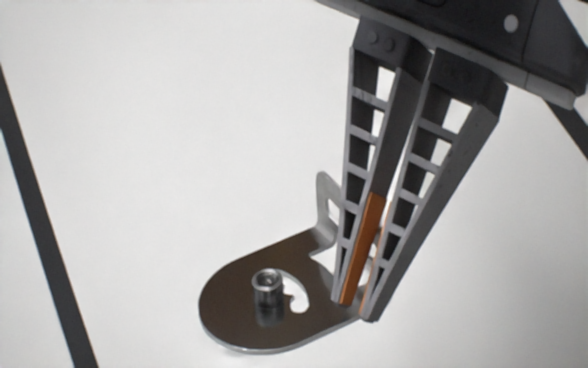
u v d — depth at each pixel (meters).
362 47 0.479
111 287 0.777
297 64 0.864
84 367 0.743
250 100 0.852
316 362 0.718
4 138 0.873
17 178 0.847
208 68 0.878
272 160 0.816
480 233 0.751
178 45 0.898
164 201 0.811
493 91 0.460
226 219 0.793
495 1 0.448
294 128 0.829
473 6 0.452
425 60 0.487
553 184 0.763
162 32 0.909
